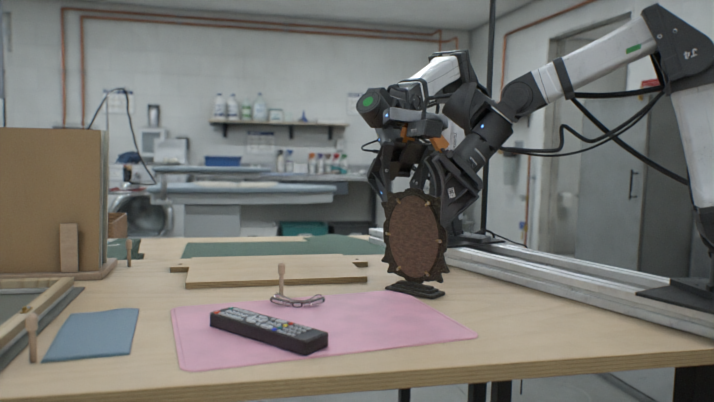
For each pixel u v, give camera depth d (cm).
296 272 113.3
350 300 97.2
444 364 69.7
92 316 84.4
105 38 516.5
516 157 492.6
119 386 61.2
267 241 200.5
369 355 72.1
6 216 106.4
